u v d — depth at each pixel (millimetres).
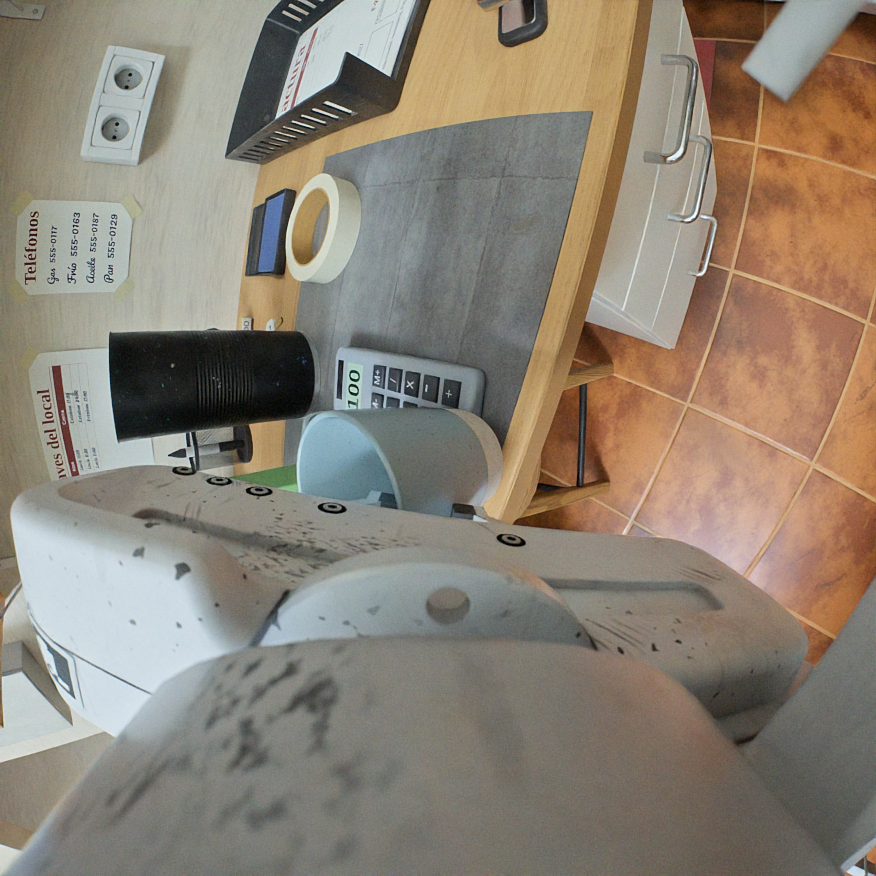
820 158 385
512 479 220
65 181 262
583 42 131
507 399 212
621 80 127
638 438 819
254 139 317
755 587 73
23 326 297
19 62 128
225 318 533
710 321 658
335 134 301
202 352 271
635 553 95
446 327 236
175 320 472
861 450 448
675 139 261
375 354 264
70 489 55
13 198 218
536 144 168
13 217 230
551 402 210
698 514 728
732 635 51
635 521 845
